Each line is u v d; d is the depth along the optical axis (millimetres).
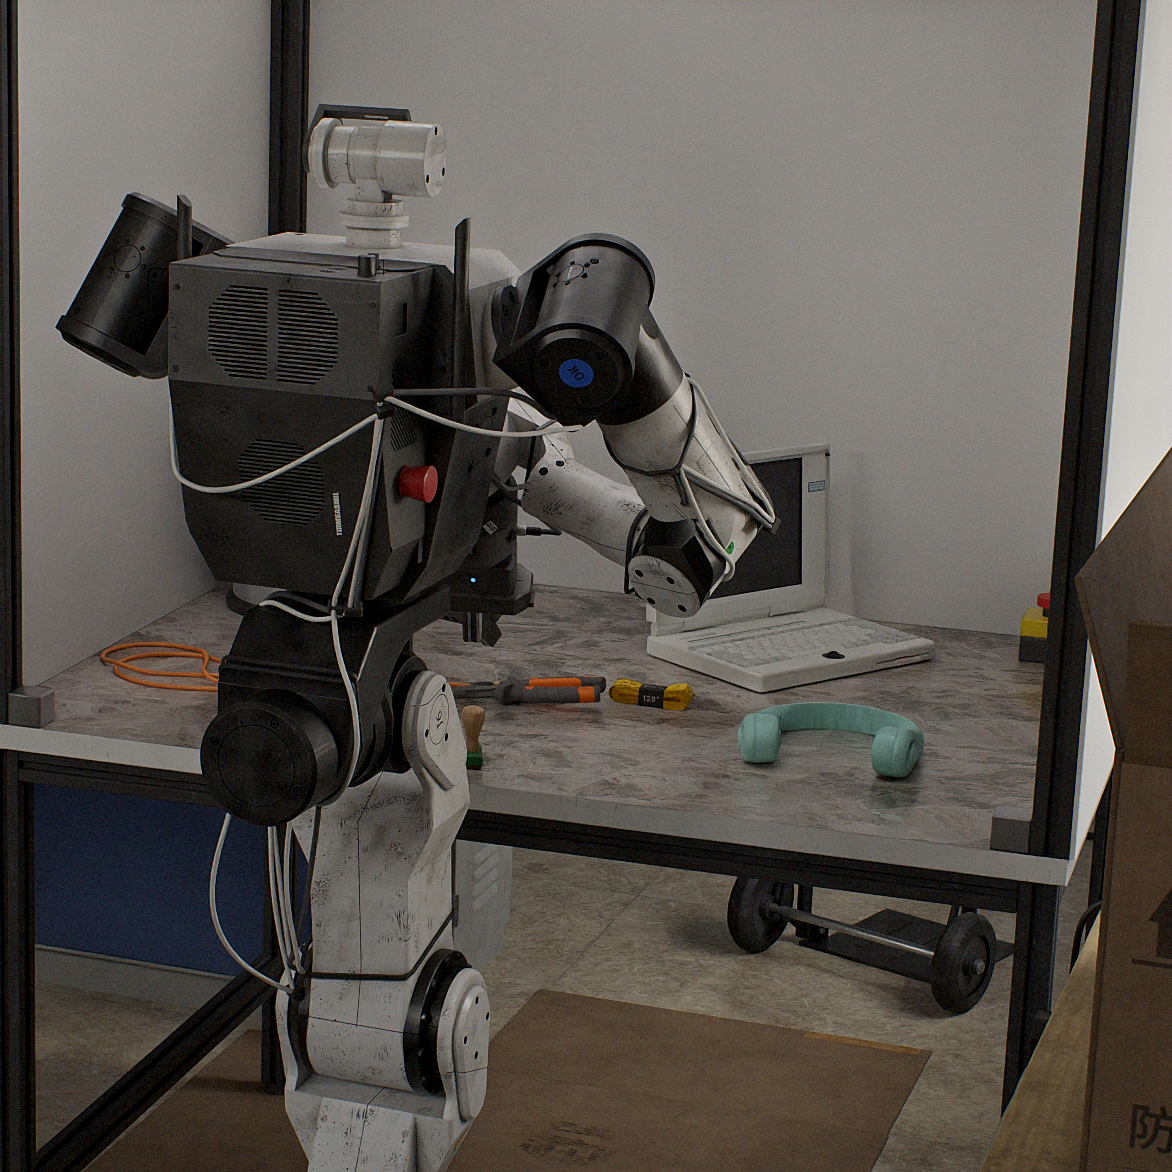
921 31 3597
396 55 3793
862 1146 4040
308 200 3871
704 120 3698
